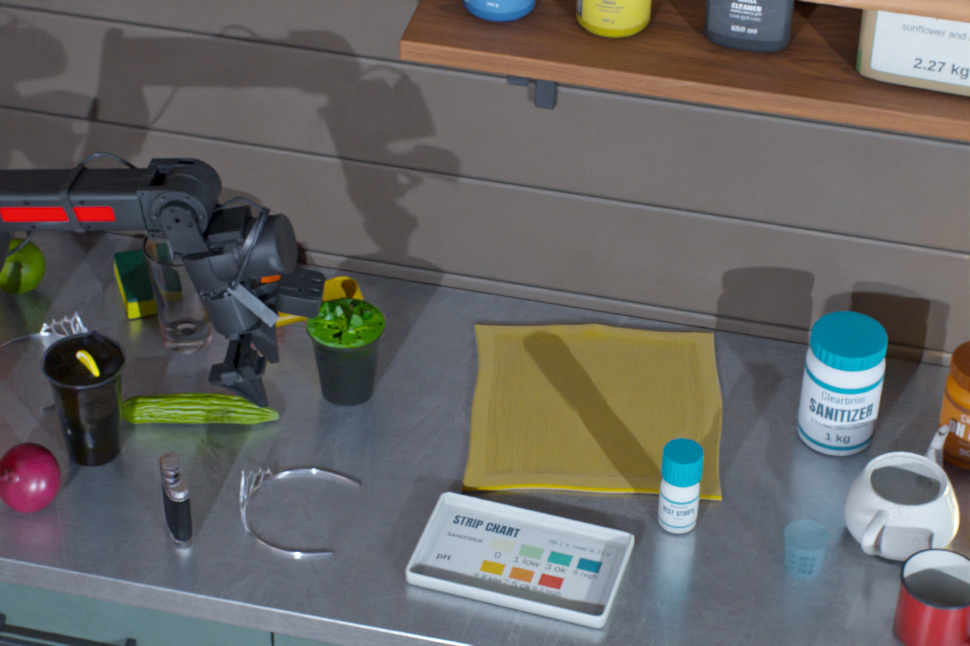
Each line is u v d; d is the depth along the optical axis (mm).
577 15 2542
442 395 2801
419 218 2915
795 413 2788
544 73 2498
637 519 2638
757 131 2720
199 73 2856
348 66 2798
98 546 2587
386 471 2693
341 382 2750
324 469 2694
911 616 2457
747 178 2764
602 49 2509
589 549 2593
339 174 2901
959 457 2703
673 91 2474
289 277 2408
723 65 2489
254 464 2698
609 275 2901
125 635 2635
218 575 2556
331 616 2511
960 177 2695
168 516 2576
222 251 2358
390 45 2765
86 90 2912
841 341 2658
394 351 2864
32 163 3006
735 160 2752
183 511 2550
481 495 2664
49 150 2986
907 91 2456
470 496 2663
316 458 2708
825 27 2554
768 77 2472
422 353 2862
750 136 2727
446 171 2860
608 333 2892
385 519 2630
